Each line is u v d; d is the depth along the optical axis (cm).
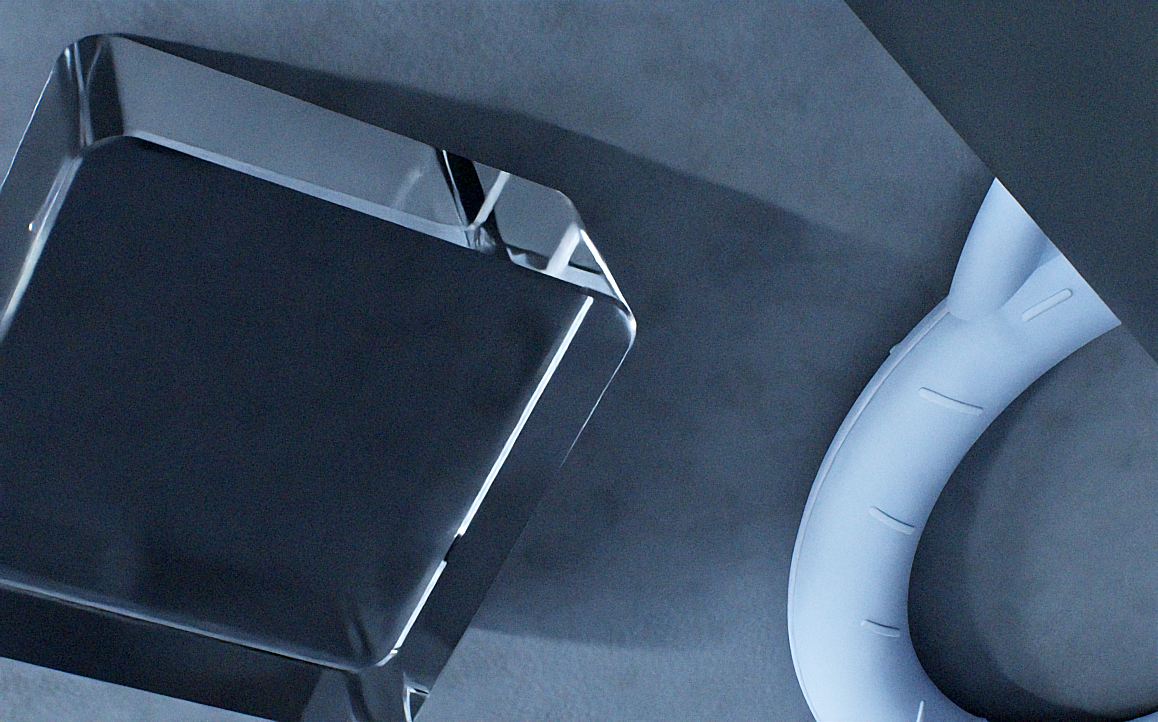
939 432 21.3
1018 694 25.3
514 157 19.9
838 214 21.1
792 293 21.5
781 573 23.3
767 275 21.3
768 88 20.2
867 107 20.5
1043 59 9.4
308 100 19.1
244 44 18.7
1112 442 23.5
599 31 19.4
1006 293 20.9
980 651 24.7
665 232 20.7
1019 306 21.0
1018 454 23.3
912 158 21.0
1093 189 9.4
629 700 23.8
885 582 22.2
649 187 20.4
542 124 19.8
